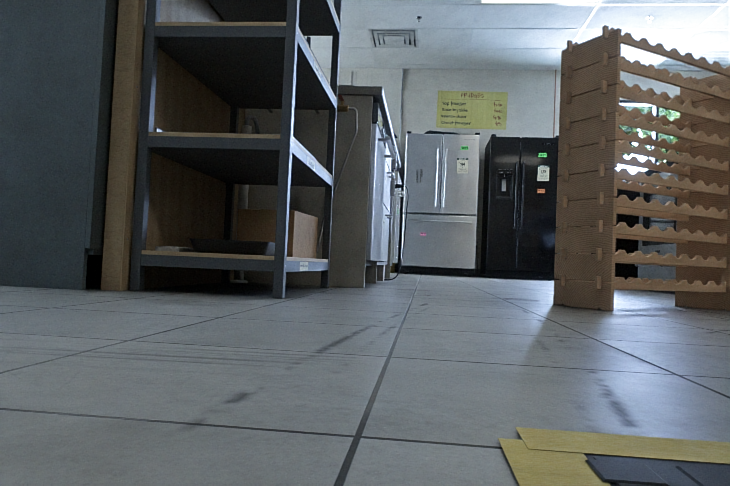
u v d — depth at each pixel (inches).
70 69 65.68
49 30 66.16
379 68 322.07
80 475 11.38
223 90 89.07
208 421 15.49
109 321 36.64
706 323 57.13
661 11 237.76
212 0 86.67
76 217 64.83
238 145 66.51
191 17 82.43
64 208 65.03
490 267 279.16
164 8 74.11
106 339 29.10
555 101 310.53
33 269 65.10
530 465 12.86
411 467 12.68
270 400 18.10
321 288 93.75
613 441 14.96
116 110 66.97
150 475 11.54
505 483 11.98
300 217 85.52
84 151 65.07
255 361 24.81
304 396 18.84
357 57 307.06
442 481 11.93
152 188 72.87
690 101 88.29
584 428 16.50
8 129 66.17
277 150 66.43
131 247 68.27
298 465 12.48
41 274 64.98
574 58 76.66
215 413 16.31
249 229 84.04
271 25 66.75
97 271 104.38
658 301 102.32
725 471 12.85
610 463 13.04
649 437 15.48
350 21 261.56
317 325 39.73
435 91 318.20
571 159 76.11
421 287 117.55
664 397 21.23
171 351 26.39
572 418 17.57
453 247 280.74
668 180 76.82
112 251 66.28
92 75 65.36
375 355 27.90
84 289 64.88
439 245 281.49
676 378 25.33
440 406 18.32
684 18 243.22
